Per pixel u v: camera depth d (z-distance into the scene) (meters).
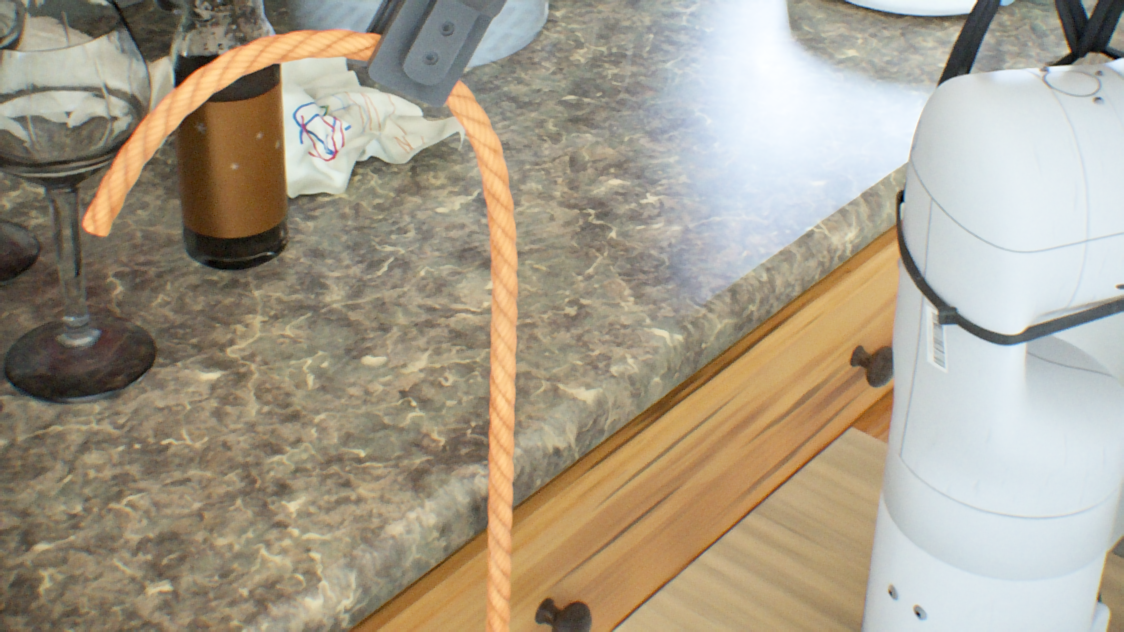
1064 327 0.657
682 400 1.193
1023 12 1.594
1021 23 1.574
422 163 1.323
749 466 1.285
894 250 1.372
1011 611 0.723
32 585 0.932
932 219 0.676
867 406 1.472
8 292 1.160
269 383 1.088
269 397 1.076
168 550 0.959
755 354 1.247
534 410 1.075
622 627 0.887
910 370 0.715
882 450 1.014
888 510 0.748
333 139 1.307
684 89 1.441
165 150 1.325
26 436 1.036
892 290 1.382
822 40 1.529
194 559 0.954
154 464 1.019
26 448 1.027
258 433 1.046
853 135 1.386
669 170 1.328
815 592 0.913
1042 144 0.642
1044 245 0.639
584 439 1.083
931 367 0.696
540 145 1.353
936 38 1.541
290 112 1.288
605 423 1.097
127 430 1.044
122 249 1.209
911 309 0.709
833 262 1.273
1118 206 0.643
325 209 1.263
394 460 1.030
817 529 0.955
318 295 1.171
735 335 1.193
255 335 1.130
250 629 0.912
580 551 1.134
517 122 1.383
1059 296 0.654
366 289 1.179
